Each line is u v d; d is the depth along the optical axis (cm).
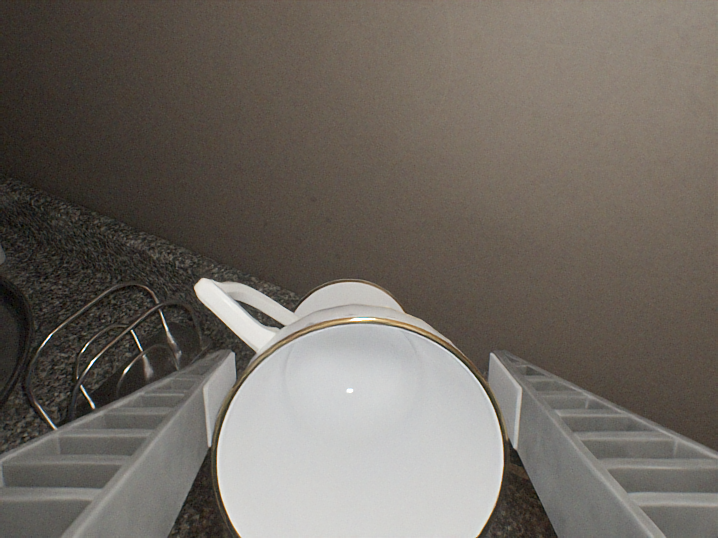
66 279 52.7
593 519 8.7
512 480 37.2
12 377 40.4
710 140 21.1
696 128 21.1
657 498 7.9
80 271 53.8
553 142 24.3
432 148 27.8
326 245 37.0
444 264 32.5
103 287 52.0
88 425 10.8
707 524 7.9
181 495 11.2
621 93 21.7
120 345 46.0
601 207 25.2
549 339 32.1
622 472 8.9
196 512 34.7
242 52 30.1
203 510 34.8
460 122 26.0
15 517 8.1
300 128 31.5
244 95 32.0
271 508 15.2
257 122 32.9
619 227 25.3
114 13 33.2
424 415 19.2
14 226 58.0
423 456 17.8
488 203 28.2
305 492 16.9
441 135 27.0
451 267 32.4
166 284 48.3
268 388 17.6
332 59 27.4
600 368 31.5
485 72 23.9
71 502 8.0
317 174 33.1
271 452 17.0
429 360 18.1
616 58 21.0
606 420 10.9
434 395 18.6
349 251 36.2
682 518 7.9
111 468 9.1
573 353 31.8
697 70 19.9
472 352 36.4
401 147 28.7
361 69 27.0
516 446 13.0
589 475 8.9
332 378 22.8
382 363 22.7
